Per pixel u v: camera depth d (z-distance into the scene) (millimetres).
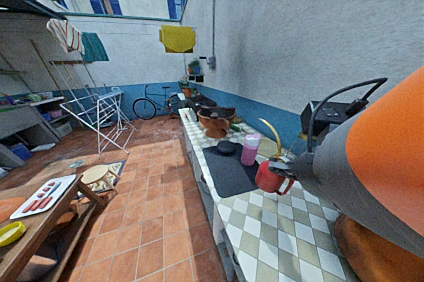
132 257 811
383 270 186
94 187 1345
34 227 580
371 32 306
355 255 227
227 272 697
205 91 1915
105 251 839
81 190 930
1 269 442
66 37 1297
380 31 292
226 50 1052
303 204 384
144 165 1675
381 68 304
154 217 1054
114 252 834
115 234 936
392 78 291
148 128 2828
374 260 198
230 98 1175
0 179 1469
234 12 833
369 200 53
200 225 993
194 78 2443
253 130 889
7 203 646
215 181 478
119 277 724
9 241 501
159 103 3487
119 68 2721
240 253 283
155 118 3457
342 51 369
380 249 194
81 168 1639
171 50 1759
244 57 842
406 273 165
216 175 506
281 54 573
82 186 925
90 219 1037
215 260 794
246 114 973
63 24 1269
